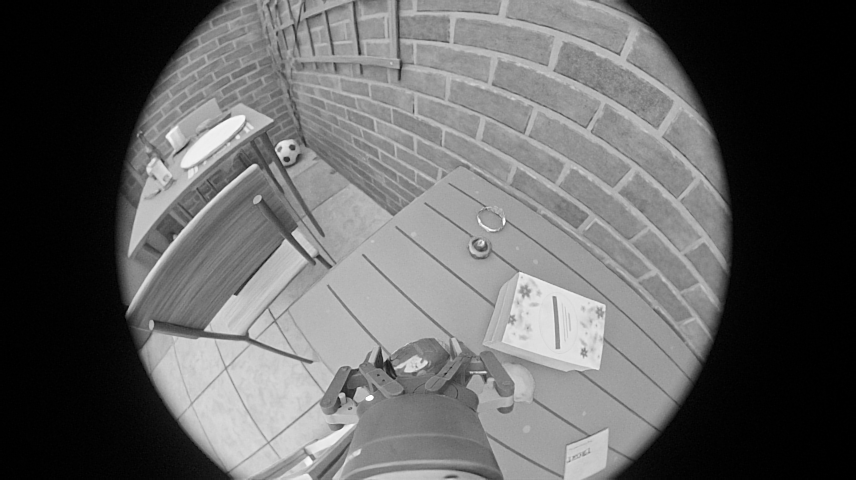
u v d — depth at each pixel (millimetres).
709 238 156
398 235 414
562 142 332
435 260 385
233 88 880
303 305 328
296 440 534
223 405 536
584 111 260
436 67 403
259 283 496
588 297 339
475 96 397
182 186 363
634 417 181
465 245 404
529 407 239
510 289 296
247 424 518
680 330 264
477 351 297
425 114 538
